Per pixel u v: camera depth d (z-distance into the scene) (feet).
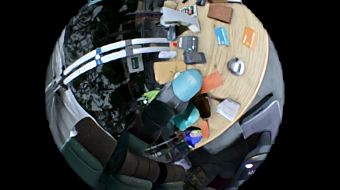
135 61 8.594
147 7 5.613
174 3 0.594
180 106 0.247
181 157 0.819
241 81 0.481
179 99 0.246
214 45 0.653
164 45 6.075
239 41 0.302
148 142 0.232
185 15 0.520
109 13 18.661
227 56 0.556
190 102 1.546
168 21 0.541
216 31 0.499
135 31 11.040
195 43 0.856
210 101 1.037
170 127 2.511
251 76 0.331
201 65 1.011
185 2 0.466
